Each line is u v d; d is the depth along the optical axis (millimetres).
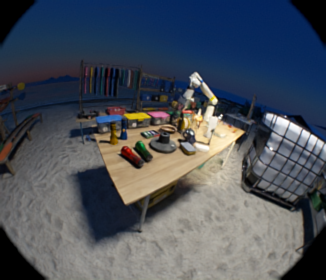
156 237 713
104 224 718
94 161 1427
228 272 359
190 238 721
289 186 812
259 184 1139
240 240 634
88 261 367
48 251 253
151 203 966
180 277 385
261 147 1176
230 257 493
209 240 691
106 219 769
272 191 1013
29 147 1161
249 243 574
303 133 668
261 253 418
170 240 699
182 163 581
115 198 1005
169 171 512
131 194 363
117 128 808
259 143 1314
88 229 620
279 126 892
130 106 4801
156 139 715
